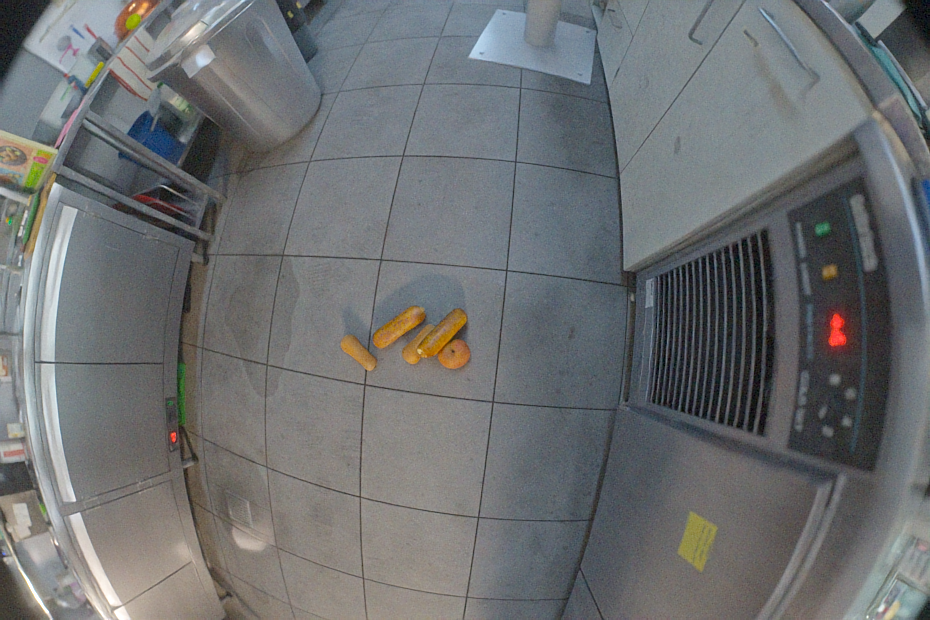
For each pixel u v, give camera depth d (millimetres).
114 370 485
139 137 551
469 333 900
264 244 949
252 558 828
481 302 908
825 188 182
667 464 463
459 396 884
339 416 885
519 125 966
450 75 1001
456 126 971
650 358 678
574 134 958
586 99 976
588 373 880
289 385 898
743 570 194
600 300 900
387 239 934
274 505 856
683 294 623
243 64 531
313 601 807
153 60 290
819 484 144
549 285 908
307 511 854
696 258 513
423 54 1021
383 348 903
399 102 991
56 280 245
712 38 283
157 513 547
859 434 123
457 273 918
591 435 862
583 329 893
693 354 516
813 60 106
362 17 1082
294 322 918
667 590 317
